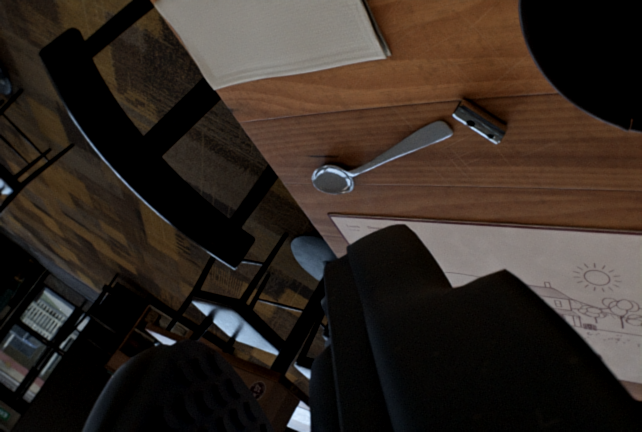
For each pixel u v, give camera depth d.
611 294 0.458
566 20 0.266
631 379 0.563
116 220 3.700
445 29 0.328
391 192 0.504
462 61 0.342
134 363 0.054
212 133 2.047
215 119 1.953
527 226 0.443
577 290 0.480
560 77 0.242
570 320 0.527
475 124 0.361
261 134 0.531
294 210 2.237
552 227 0.427
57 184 3.761
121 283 5.595
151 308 5.261
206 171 2.342
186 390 0.052
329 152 0.500
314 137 0.492
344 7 0.346
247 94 0.487
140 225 3.496
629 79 0.258
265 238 2.626
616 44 0.267
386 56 0.361
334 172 0.519
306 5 0.361
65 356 5.175
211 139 2.089
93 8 1.733
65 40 0.631
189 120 0.873
